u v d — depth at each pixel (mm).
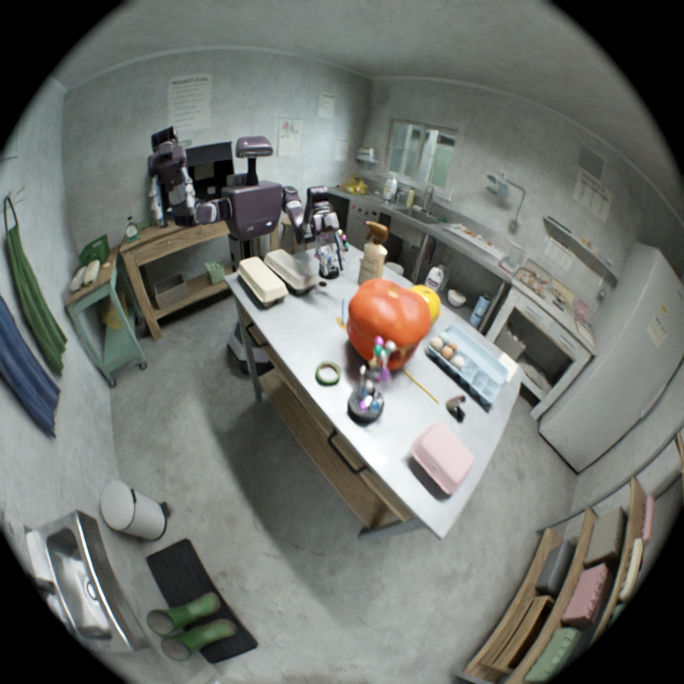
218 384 1614
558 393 1398
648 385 526
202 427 1359
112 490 624
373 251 887
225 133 1576
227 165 1627
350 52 1268
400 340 575
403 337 576
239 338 1606
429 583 832
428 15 454
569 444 1244
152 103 903
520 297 1507
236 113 1501
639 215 504
